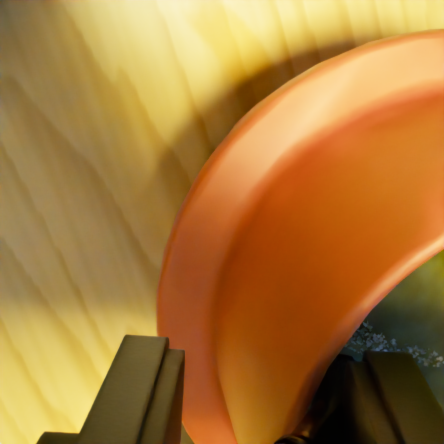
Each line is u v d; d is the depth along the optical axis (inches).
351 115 5.18
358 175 4.48
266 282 4.56
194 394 5.77
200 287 5.47
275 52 7.01
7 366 7.61
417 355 4.47
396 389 3.27
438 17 7.14
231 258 5.29
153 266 7.51
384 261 3.76
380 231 3.94
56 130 6.93
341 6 6.97
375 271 3.76
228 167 5.25
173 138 7.12
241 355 4.64
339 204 4.38
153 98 6.97
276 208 4.95
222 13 6.82
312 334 3.89
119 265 7.45
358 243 4.01
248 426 4.44
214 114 7.11
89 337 7.65
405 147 4.49
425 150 4.35
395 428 2.99
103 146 7.05
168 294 5.50
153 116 7.03
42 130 6.91
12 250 7.24
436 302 4.38
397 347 4.43
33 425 7.87
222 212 5.32
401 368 3.51
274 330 4.25
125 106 6.96
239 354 4.68
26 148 6.95
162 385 3.30
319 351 3.79
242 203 5.29
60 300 7.47
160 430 2.90
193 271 5.44
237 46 6.94
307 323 3.97
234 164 5.24
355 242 4.03
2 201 7.07
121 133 7.03
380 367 3.50
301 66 7.09
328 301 3.90
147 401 3.02
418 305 4.36
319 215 4.45
